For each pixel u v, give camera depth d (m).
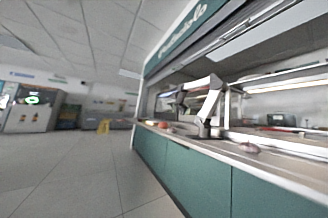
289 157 0.304
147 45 1.821
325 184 0.177
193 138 0.465
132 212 0.728
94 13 1.289
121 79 3.790
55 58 2.538
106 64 2.664
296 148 0.340
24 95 2.599
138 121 1.223
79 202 0.778
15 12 1.351
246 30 0.611
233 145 0.410
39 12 1.327
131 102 4.928
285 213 0.343
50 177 1.034
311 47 1.612
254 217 0.403
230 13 0.789
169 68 1.415
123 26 1.454
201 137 0.482
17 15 1.394
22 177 1.007
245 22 0.568
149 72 1.875
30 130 2.611
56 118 3.235
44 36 1.771
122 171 1.226
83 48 2.040
